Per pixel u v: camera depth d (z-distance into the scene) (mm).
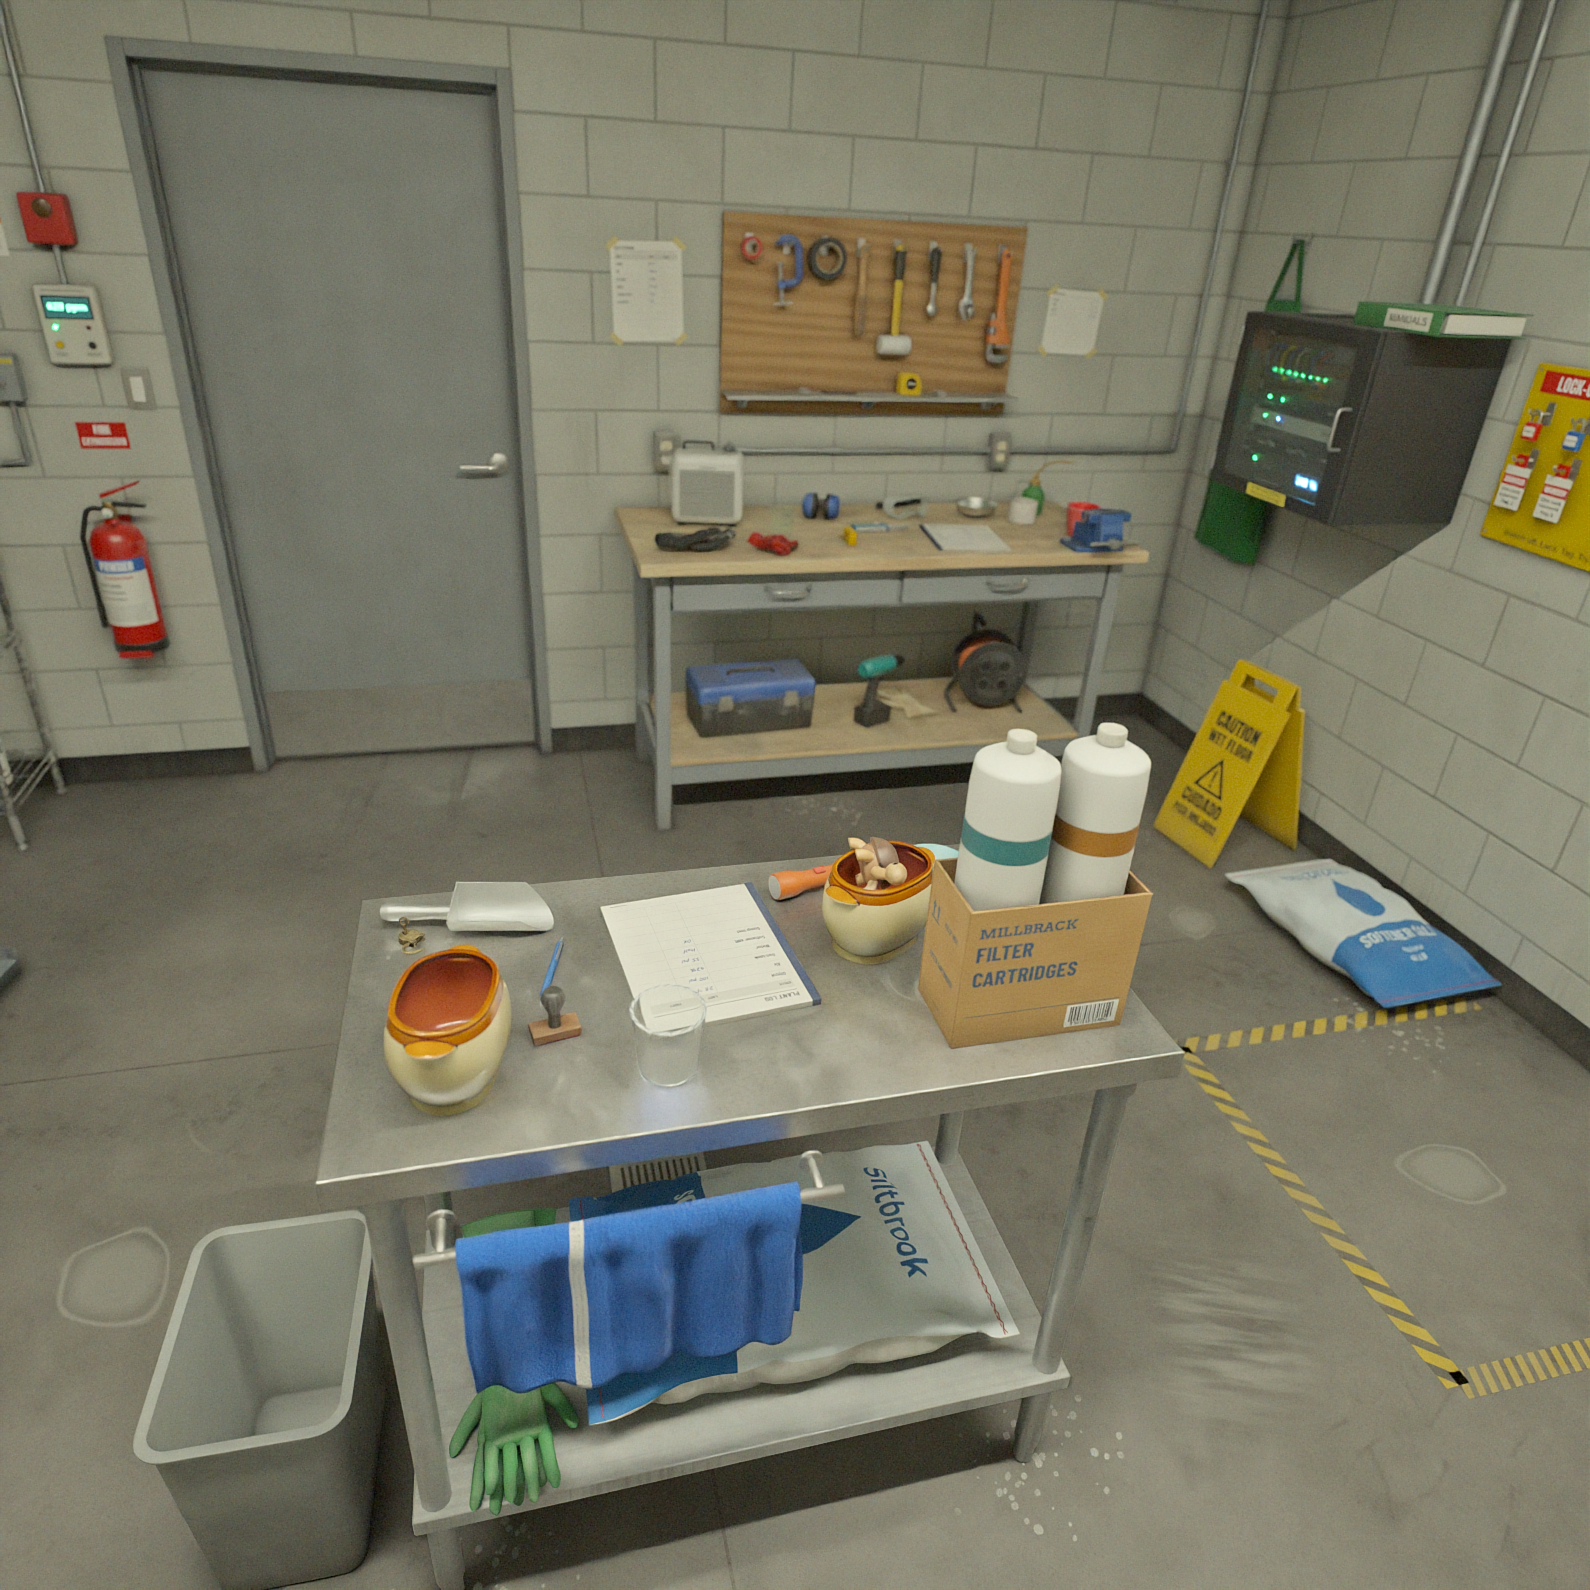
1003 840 1207
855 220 3360
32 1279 1983
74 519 3233
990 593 3401
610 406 3457
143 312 3036
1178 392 3911
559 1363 1224
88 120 2814
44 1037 2538
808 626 3983
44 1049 2503
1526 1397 1917
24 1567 1574
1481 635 2899
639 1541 1643
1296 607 3571
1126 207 3562
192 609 3432
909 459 3781
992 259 3515
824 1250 1669
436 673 3800
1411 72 2981
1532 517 2717
